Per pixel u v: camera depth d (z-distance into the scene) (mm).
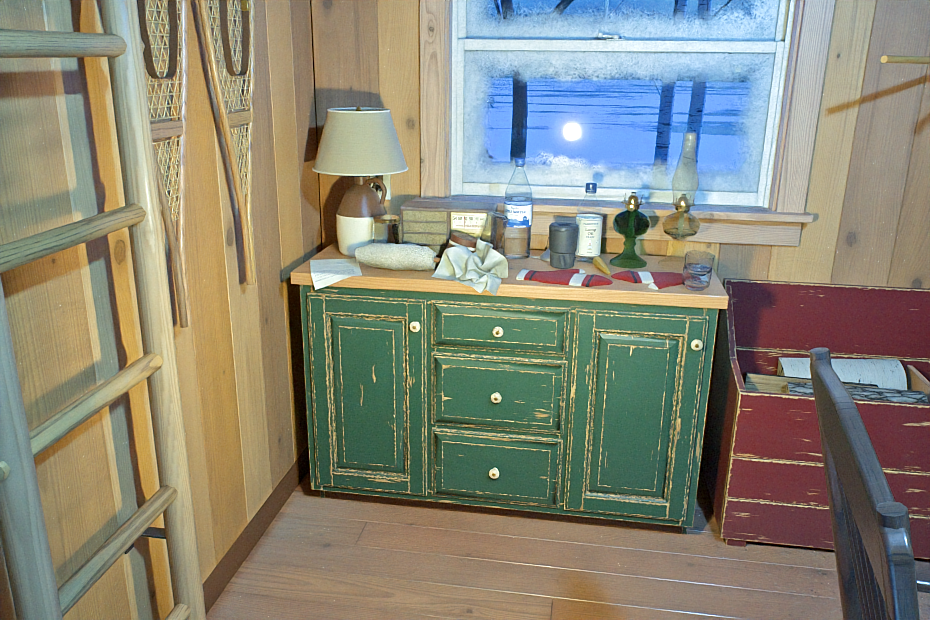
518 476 2402
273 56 2302
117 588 1670
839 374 2533
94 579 1336
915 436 2207
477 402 2348
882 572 773
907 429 2205
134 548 1725
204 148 1926
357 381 2395
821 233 2525
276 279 2427
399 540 2427
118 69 1344
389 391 2387
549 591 2201
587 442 2332
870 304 2543
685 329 2175
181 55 1704
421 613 2108
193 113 1863
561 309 2225
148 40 1545
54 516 1451
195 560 1673
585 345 2237
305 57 2553
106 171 1543
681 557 2359
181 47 1705
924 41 2312
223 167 2032
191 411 1943
